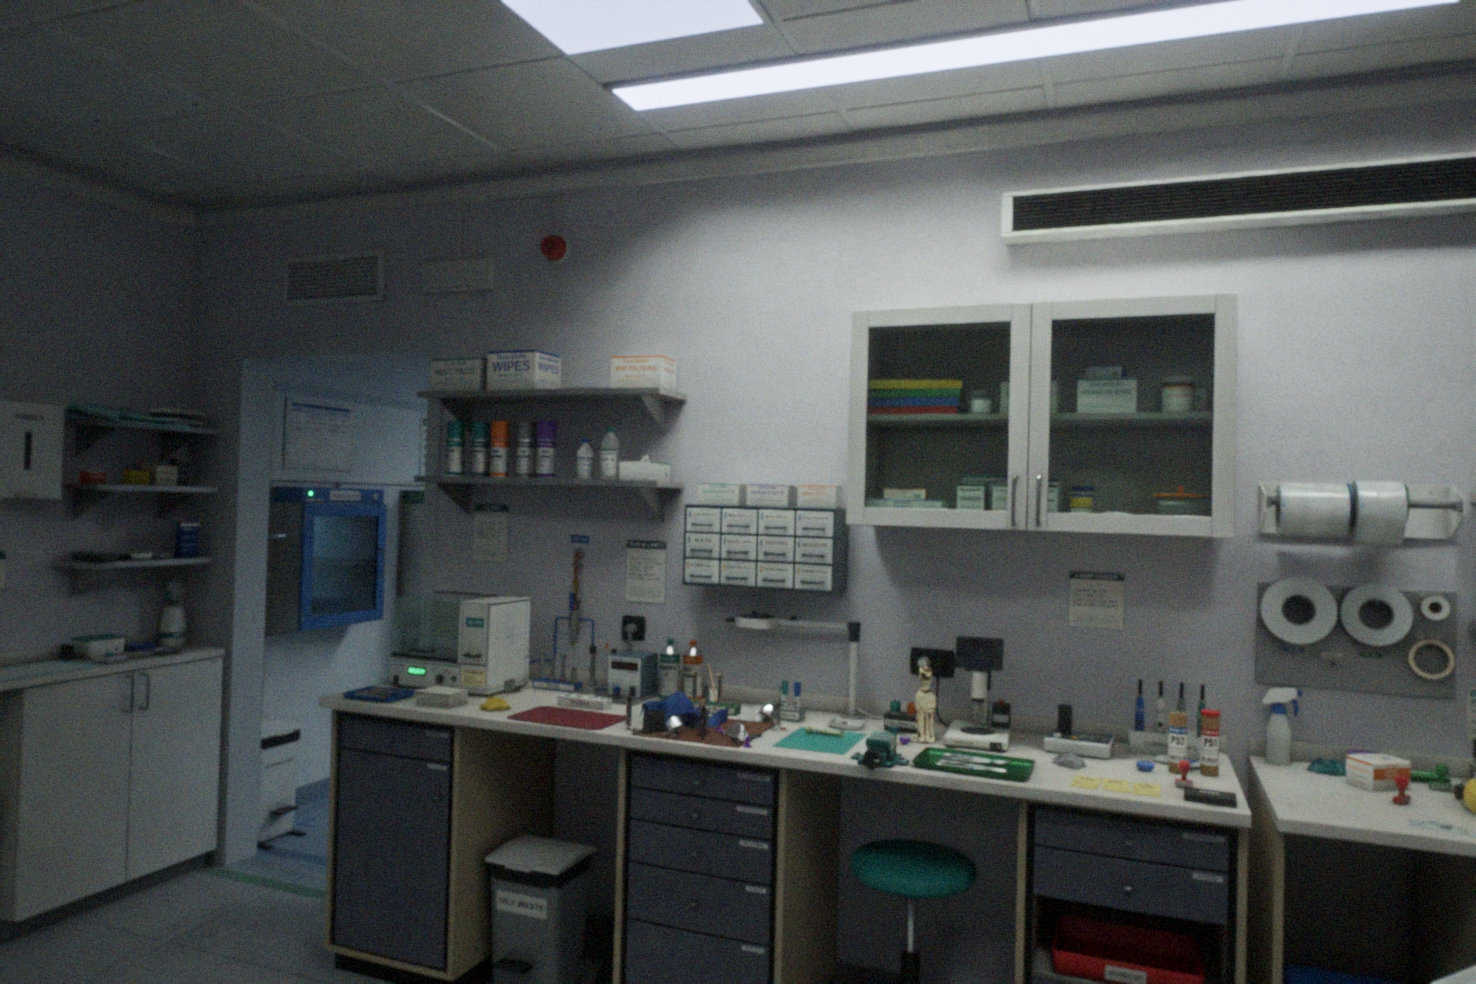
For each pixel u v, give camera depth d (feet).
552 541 11.859
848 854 10.448
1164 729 9.027
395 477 18.064
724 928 8.968
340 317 13.129
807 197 10.797
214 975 10.551
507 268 12.190
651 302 11.457
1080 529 8.693
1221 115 9.219
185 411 13.259
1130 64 8.801
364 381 17.291
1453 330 8.612
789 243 10.860
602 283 11.699
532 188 11.952
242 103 10.239
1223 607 9.212
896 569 10.338
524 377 11.324
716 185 11.195
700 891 9.060
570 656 11.730
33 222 12.054
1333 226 8.964
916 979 8.988
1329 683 8.846
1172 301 8.468
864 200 10.563
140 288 13.366
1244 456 9.180
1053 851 7.965
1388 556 8.746
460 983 10.183
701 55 8.850
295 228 13.453
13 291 11.854
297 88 9.818
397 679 11.153
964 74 9.094
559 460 11.852
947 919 10.058
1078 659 9.664
